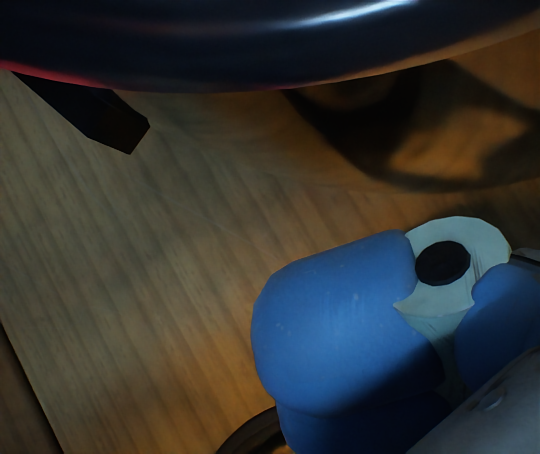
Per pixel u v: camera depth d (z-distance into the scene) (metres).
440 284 0.113
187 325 0.415
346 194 0.410
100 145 0.441
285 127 0.264
